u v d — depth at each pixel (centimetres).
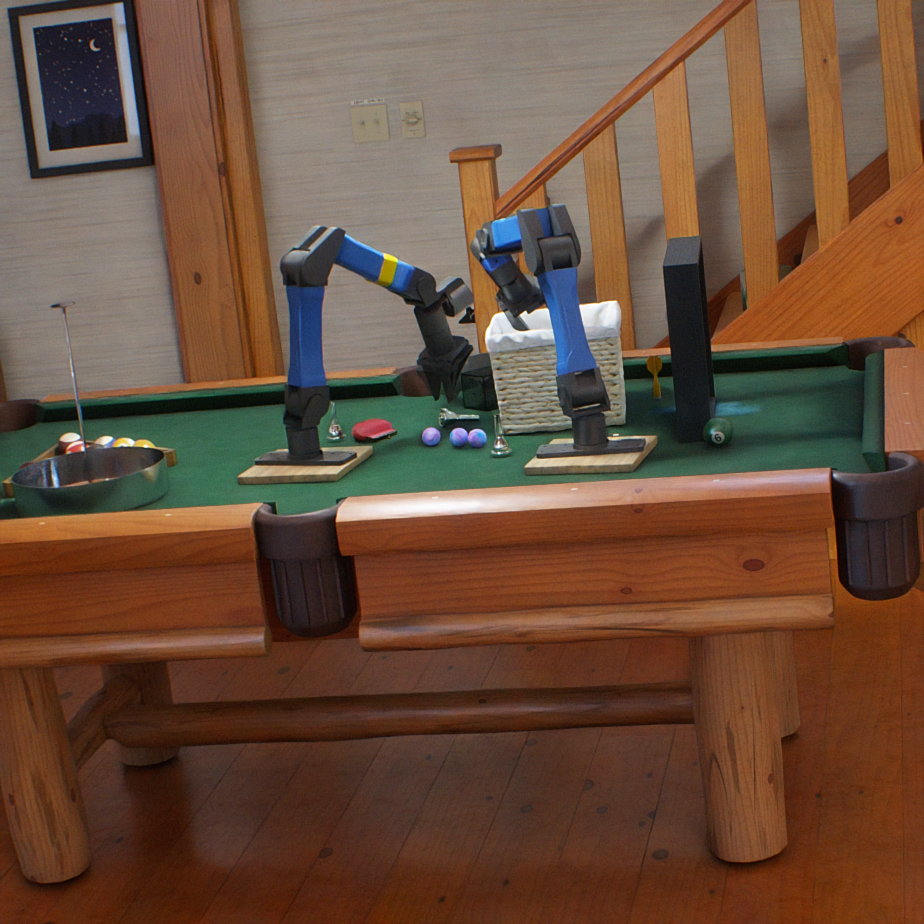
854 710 483.0
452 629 376.4
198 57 651.9
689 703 437.1
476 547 371.1
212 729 449.6
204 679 543.0
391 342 688.2
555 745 479.3
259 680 538.6
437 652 547.1
